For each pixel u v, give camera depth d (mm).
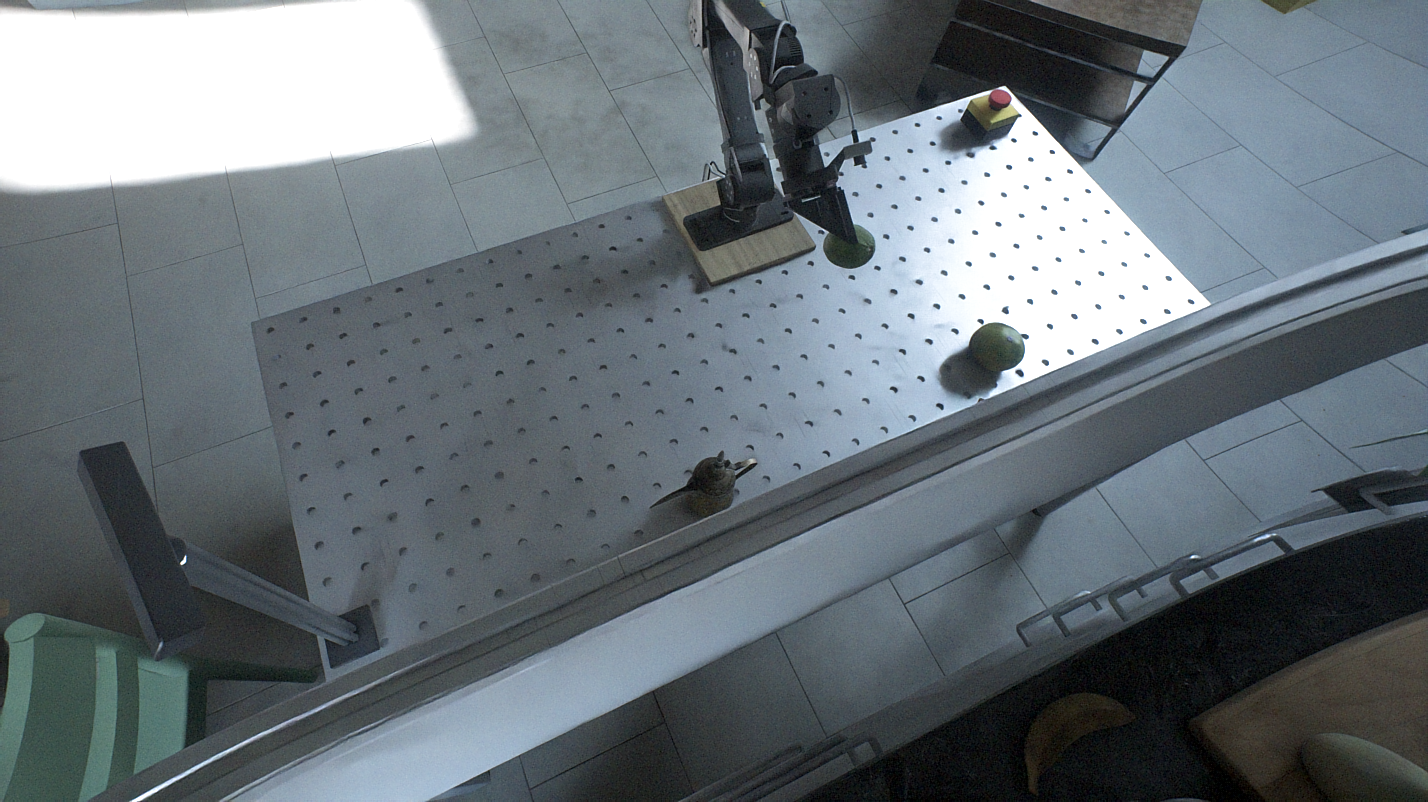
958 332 1266
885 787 794
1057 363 1243
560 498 1095
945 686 1400
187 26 2603
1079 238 1374
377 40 2616
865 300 1296
